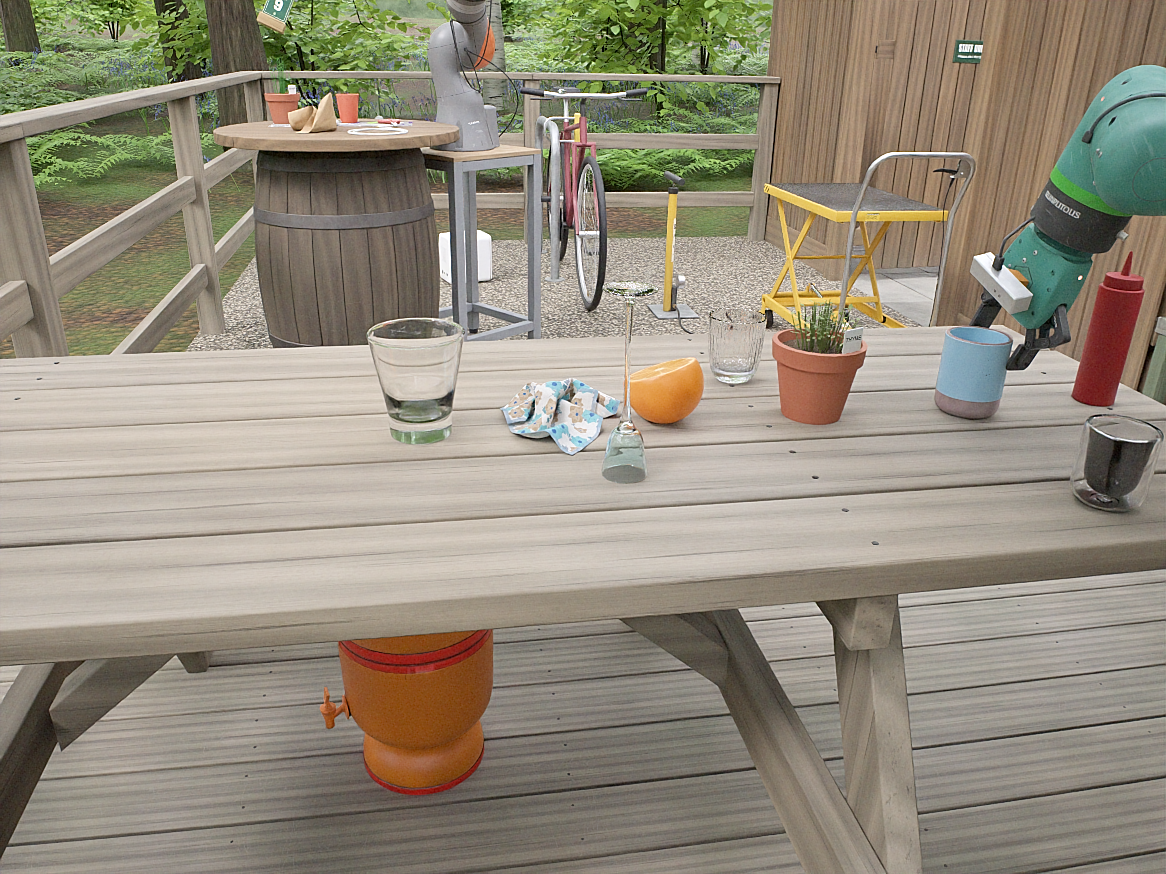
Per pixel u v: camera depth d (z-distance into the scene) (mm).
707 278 4971
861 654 961
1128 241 2867
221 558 824
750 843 1452
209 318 3866
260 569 809
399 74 5190
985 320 1193
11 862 1379
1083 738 1682
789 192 3696
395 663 1397
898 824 927
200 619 744
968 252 3730
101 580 786
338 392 1217
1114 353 1187
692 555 845
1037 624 2022
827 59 4920
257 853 1413
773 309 3981
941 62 4583
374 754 1551
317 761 1601
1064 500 960
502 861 1412
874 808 945
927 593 2133
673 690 1799
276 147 2659
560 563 828
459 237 3253
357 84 11577
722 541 870
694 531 887
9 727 1084
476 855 1421
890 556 849
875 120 5858
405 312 3044
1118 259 2909
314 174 2800
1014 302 1054
